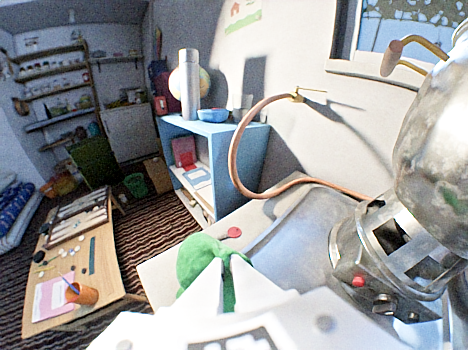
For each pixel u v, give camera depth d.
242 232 0.222
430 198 0.053
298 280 0.147
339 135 0.296
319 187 0.323
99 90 1.210
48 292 0.158
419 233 0.065
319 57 0.235
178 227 0.858
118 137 1.371
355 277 0.105
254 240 0.193
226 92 0.545
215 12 0.347
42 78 0.570
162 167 1.105
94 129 1.331
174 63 0.791
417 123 0.063
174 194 1.148
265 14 0.246
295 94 0.270
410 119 0.073
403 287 0.060
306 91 0.310
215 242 0.135
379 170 0.242
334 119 0.289
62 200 0.869
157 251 0.686
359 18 0.126
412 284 0.056
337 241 0.180
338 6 0.132
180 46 0.644
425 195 0.059
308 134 0.365
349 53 0.198
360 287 0.101
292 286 0.140
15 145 0.453
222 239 0.208
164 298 0.120
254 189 0.619
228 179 0.444
